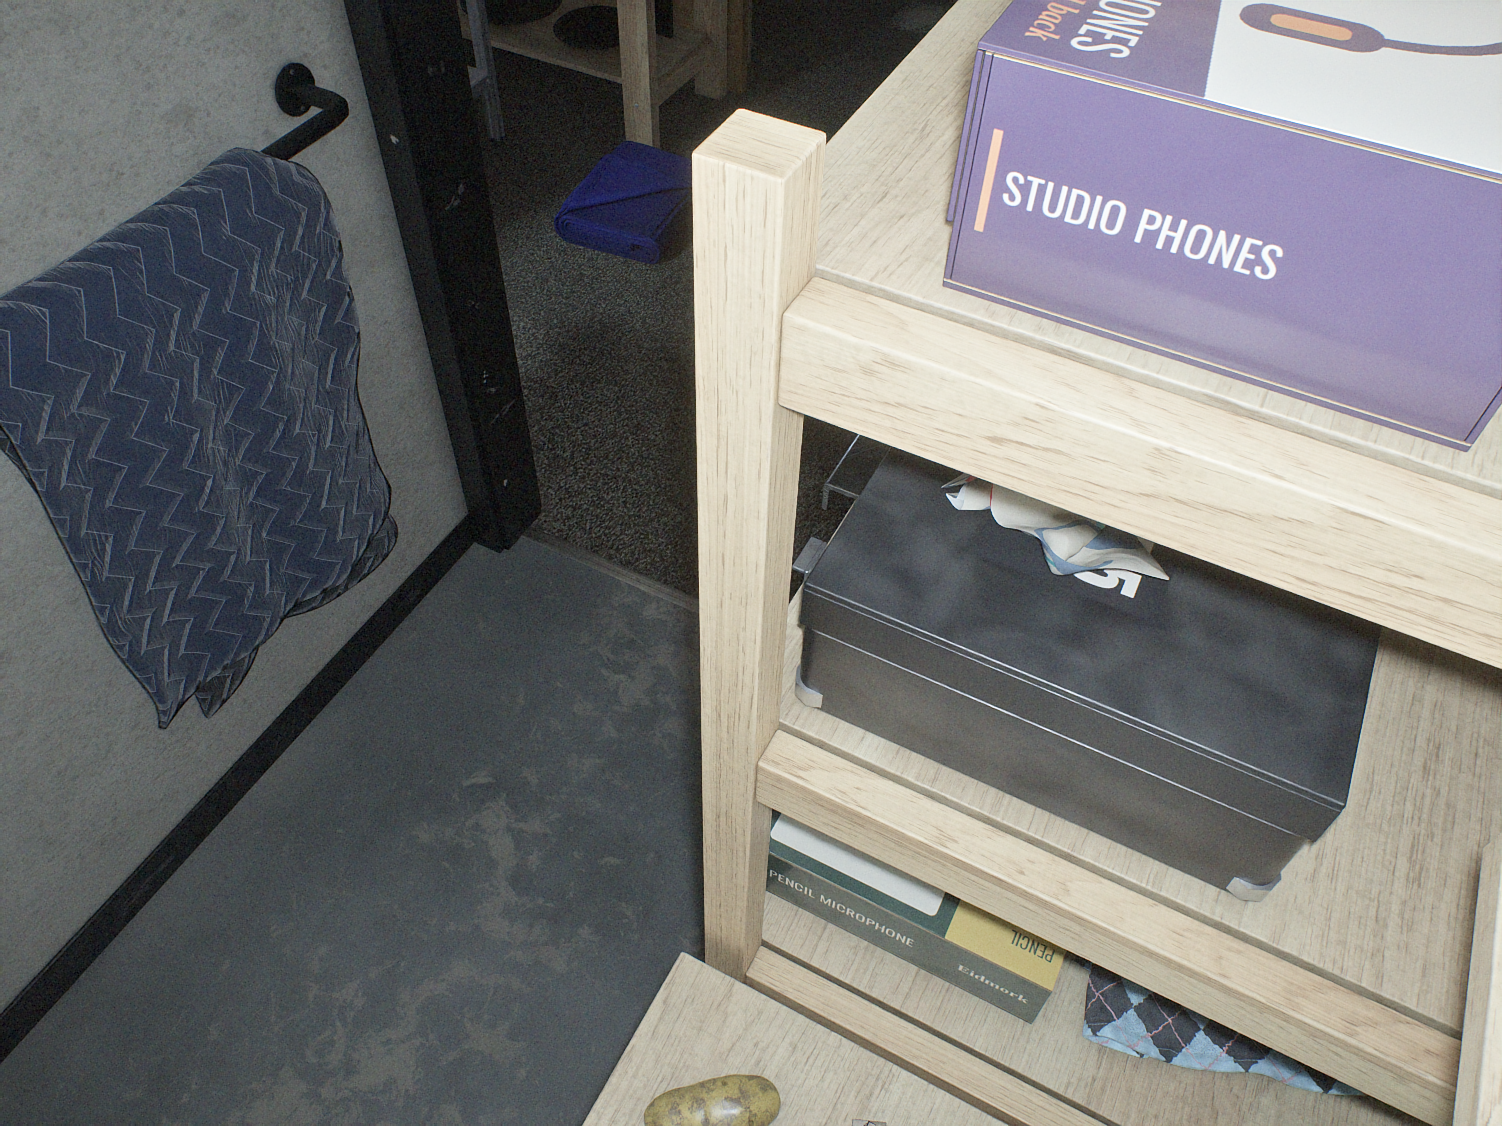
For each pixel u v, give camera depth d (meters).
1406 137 0.354
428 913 1.838
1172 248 0.407
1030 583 0.657
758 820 0.796
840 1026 0.971
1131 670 0.619
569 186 3.203
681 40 3.353
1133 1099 0.934
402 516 2.095
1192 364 0.435
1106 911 0.662
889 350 0.440
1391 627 0.417
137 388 1.282
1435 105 0.367
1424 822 0.702
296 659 1.968
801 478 2.485
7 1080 1.664
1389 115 0.362
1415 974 0.641
